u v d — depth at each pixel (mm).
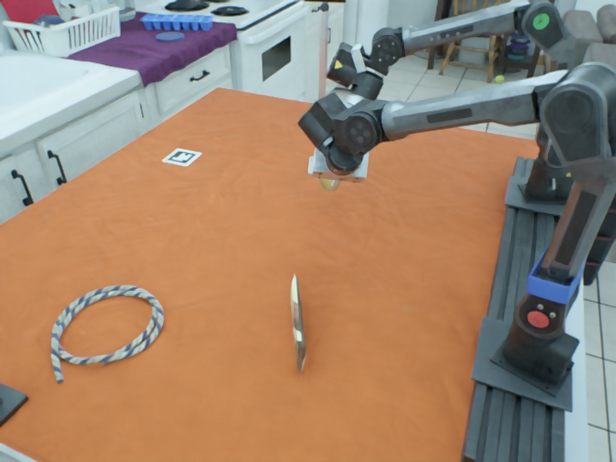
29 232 1103
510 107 573
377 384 783
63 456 690
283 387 779
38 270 1001
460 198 1216
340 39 3603
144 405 753
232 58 2317
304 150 1418
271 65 3014
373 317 898
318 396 766
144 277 984
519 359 733
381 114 693
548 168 1073
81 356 828
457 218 1148
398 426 726
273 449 697
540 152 1093
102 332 870
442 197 1219
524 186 1163
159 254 1042
